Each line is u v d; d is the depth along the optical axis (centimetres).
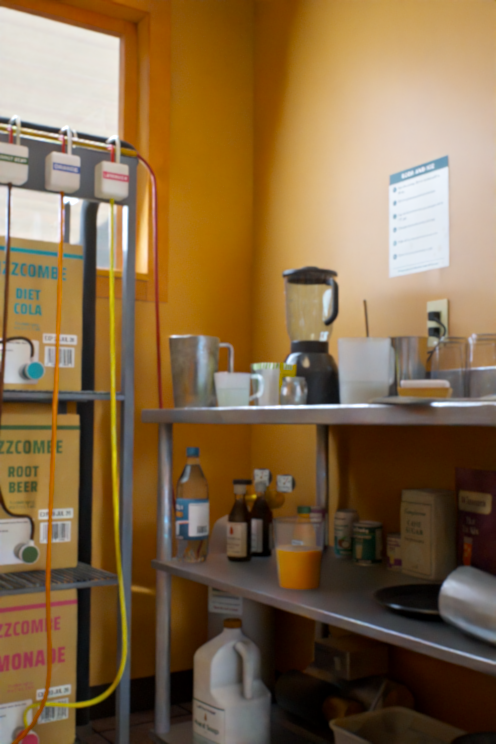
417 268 224.8
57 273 221.0
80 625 240.7
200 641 273.5
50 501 197.0
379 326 236.5
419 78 227.1
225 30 289.4
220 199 285.2
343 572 202.8
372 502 236.2
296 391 198.3
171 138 276.2
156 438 268.4
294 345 226.5
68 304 222.2
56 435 218.7
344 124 252.5
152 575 265.5
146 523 265.2
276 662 270.7
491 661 127.5
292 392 198.2
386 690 206.5
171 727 218.7
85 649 240.8
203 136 282.8
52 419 198.4
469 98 212.2
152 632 264.6
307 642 257.9
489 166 206.0
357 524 214.3
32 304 217.1
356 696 211.3
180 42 279.7
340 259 251.7
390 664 227.9
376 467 235.3
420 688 218.4
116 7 269.2
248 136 292.4
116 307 263.1
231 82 289.7
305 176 267.6
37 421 216.3
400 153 232.1
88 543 242.8
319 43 264.2
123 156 220.5
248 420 179.6
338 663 212.2
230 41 290.2
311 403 220.1
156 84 272.3
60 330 220.7
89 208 247.0
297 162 271.4
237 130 290.1
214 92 285.9
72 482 220.3
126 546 209.3
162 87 273.5
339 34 256.1
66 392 202.9
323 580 192.3
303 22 271.6
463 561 189.3
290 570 180.7
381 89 239.5
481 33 209.7
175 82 278.0
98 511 256.9
